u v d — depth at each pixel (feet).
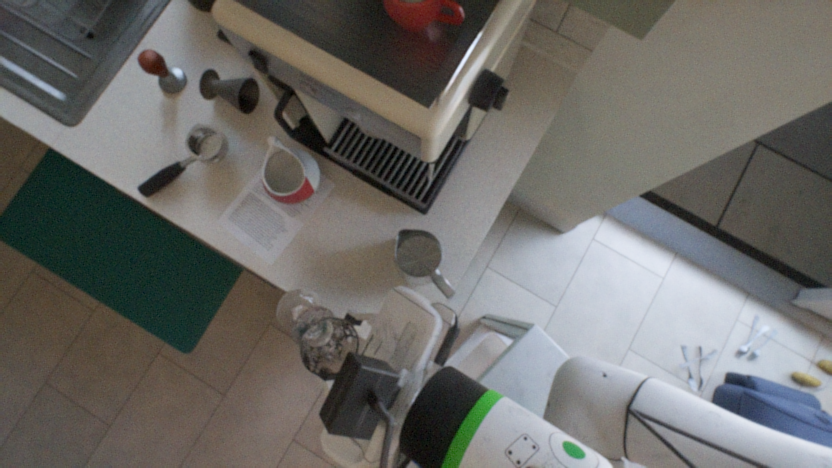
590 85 2.705
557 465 1.178
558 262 5.414
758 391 4.687
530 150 2.525
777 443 1.684
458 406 1.326
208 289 5.353
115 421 5.139
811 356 5.237
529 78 2.593
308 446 5.092
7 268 5.418
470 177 2.501
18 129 5.696
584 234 5.467
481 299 5.347
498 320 4.247
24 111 2.569
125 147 2.533
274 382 5.203
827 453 1.608
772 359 5.233
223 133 2.545
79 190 5.548
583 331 5.286
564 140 3.490
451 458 1.260
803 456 1.615
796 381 5.194
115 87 2.591
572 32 2.341
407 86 1.409
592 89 2.730
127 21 2.671
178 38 2.638
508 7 1.464
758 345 5.258
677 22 1.981
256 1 1.456
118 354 5.256
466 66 1.427
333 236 2.451
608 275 5.389
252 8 1.452
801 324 5.294
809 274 5.389
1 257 5.439
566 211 4.896
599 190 3.966
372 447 1.456
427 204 2.363
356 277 2.415
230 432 5.118
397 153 2.336
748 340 5.239
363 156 2.437
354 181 2.499
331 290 2.405
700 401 1.928
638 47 2.232
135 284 5.364
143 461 5.071
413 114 1.400
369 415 1.292
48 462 5.071
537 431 1.264
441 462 1.285
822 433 4.054
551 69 2.602
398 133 1.502
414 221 2.463
